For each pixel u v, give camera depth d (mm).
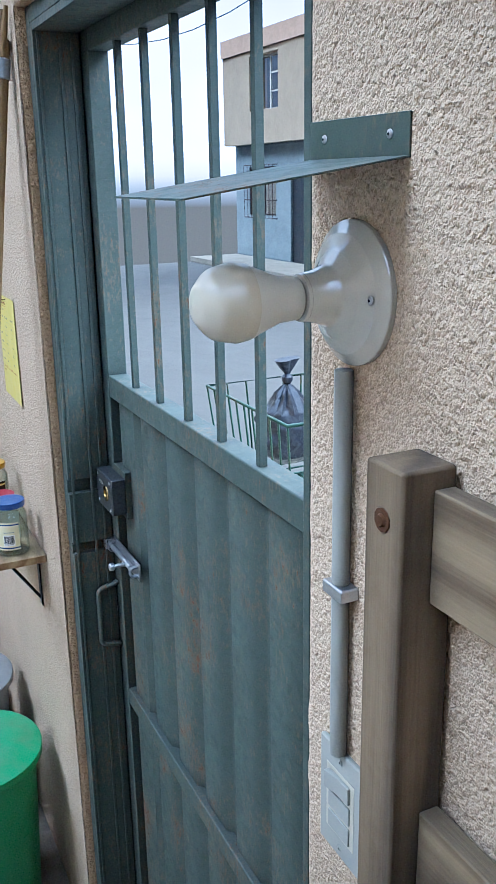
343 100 660
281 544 1152
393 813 650
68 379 1742
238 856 1458
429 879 660
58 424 1802
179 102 1261
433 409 613
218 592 1388
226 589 1378
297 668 1161
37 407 1876
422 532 591
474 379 569
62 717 2136
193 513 1467
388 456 608
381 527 603
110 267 1687
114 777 2031
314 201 719
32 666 2457
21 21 1579
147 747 1919
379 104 620
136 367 1616
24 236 1751
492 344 548
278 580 1176
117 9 1374
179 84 1254
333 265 658
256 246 1085
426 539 594
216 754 1507
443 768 665
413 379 629
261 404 1145
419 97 579
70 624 1932
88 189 1664
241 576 1292
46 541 2000
